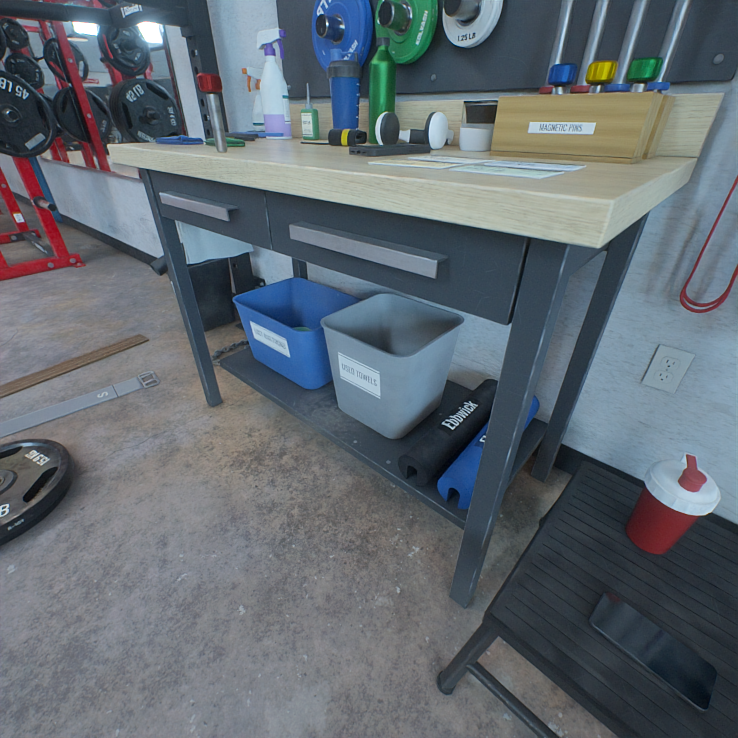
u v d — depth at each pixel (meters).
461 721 0.731
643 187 0.430
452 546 1.029
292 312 1.569
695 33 0.680
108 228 3.266
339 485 1.199
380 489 1.186
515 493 1.175
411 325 1.221
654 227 0.842
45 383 1.653
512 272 0.496
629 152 0.616
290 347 1.222
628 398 1.026
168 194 0.976
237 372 1.388
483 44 0.900
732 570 0.671
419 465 0.919
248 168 0.678
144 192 2.499
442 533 1.061
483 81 0.931
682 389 0.934
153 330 2.065
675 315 0.882
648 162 0.649
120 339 1.981
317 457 1.297
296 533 1.060
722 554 0.695
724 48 0.666
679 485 0.615
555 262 0.451
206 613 0.889
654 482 0.641
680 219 0.808
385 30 0.994
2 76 2.234
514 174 0.486
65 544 1.031
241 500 1.151
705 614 0.612
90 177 3.048
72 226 3.983
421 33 0.940
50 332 2.043
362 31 1.027
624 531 0.733
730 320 0.821
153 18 1.274
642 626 0.589
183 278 1.244
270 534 1.057
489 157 0.723
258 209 0.798
